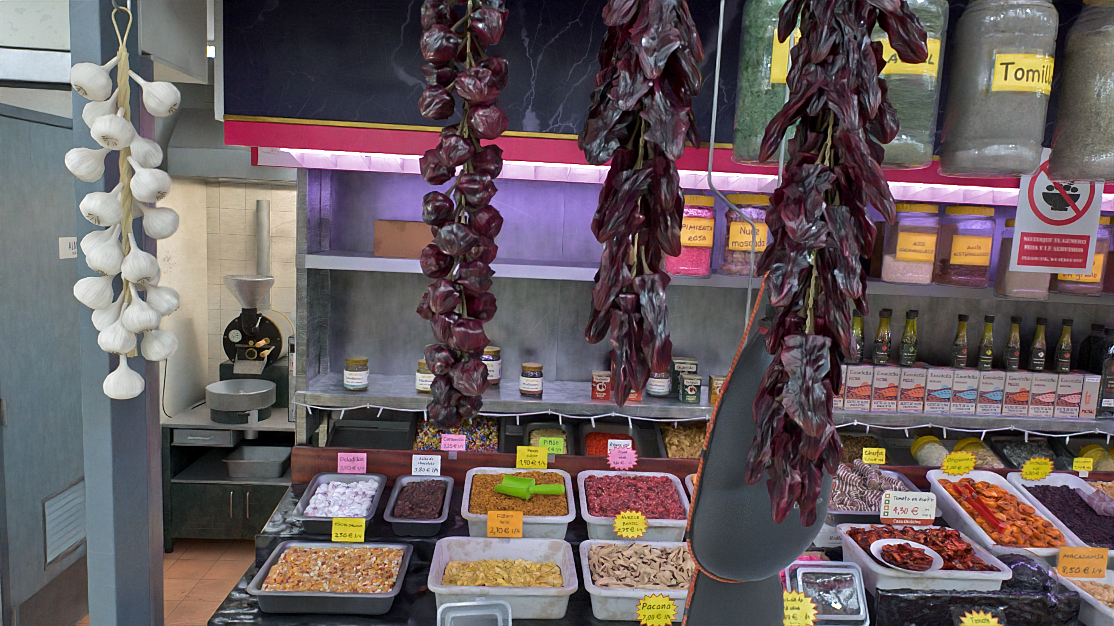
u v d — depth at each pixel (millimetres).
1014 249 1760
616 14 803
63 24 1262
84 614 3181
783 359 873
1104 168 1181
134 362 1300
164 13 1360
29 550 2794
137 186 1019
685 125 804
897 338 2656
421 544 1984
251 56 1622
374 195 2489
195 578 3551
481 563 1920
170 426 3701
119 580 1281
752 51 1159
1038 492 2291
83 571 3157
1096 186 1751
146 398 1354
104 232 1061
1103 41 1171
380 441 2525
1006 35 1140
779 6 1119
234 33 1614
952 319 2658
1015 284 2078
